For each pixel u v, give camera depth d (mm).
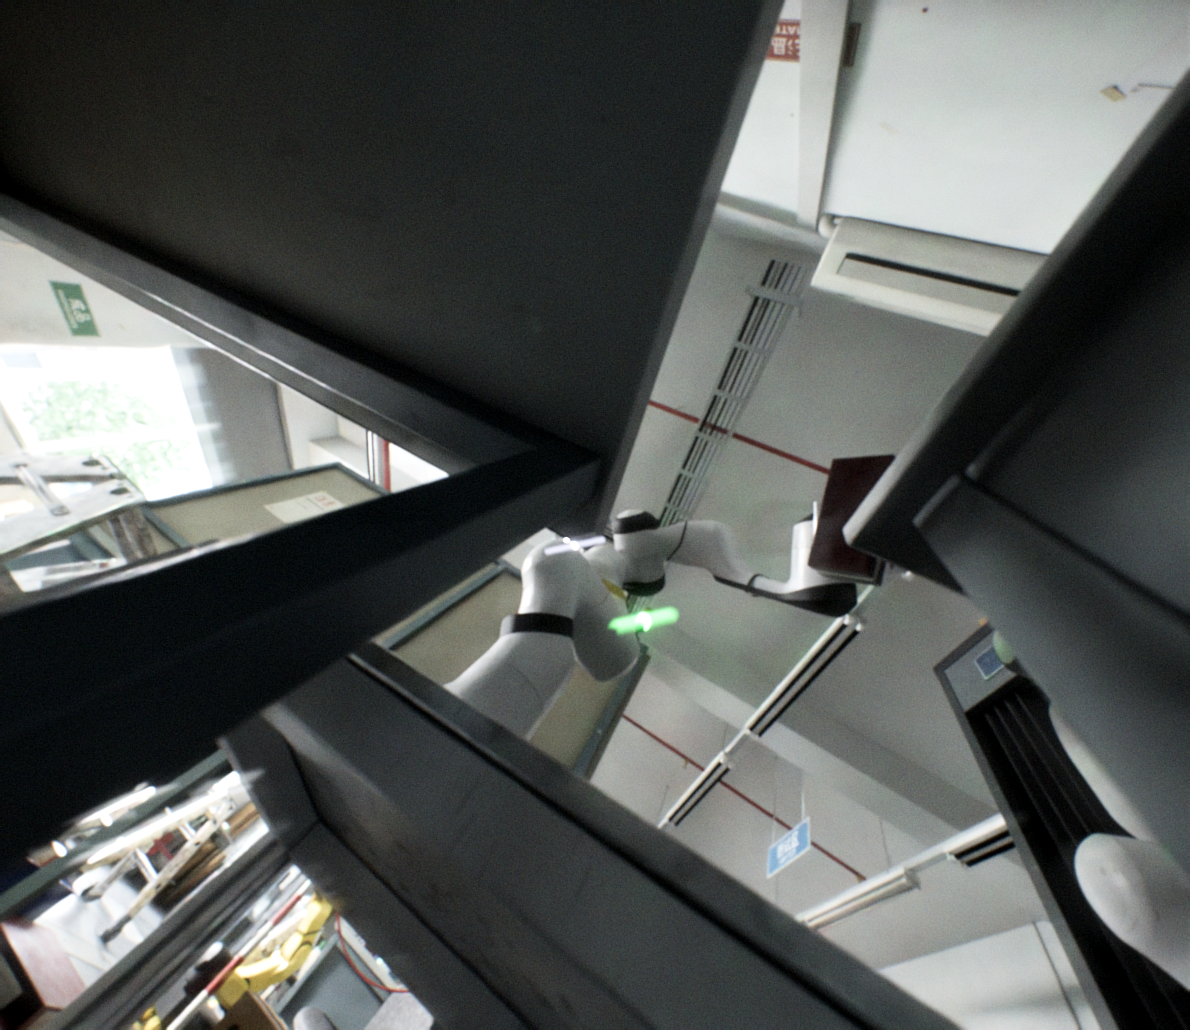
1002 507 154
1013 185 966
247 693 110
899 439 2142
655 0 185
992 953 2966
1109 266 156
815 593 592
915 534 222
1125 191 148
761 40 184
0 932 826
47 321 2556
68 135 482
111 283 581
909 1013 127
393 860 358
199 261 449
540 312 272
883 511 225
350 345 363
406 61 251
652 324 240
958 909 3077
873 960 3734
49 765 77
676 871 152
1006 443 178
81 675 81
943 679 1672
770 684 3084
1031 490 149
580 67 208
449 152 260
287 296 397
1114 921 373
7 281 2369
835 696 2895
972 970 3033
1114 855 384
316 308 383
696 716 3640
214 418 3546
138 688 85
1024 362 177
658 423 2757
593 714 1436
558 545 570
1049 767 1179
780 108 957
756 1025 121
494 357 305
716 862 4322
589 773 1252
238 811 6066
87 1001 317
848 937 3778
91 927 2374
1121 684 87
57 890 995
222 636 96
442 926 364
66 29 405
